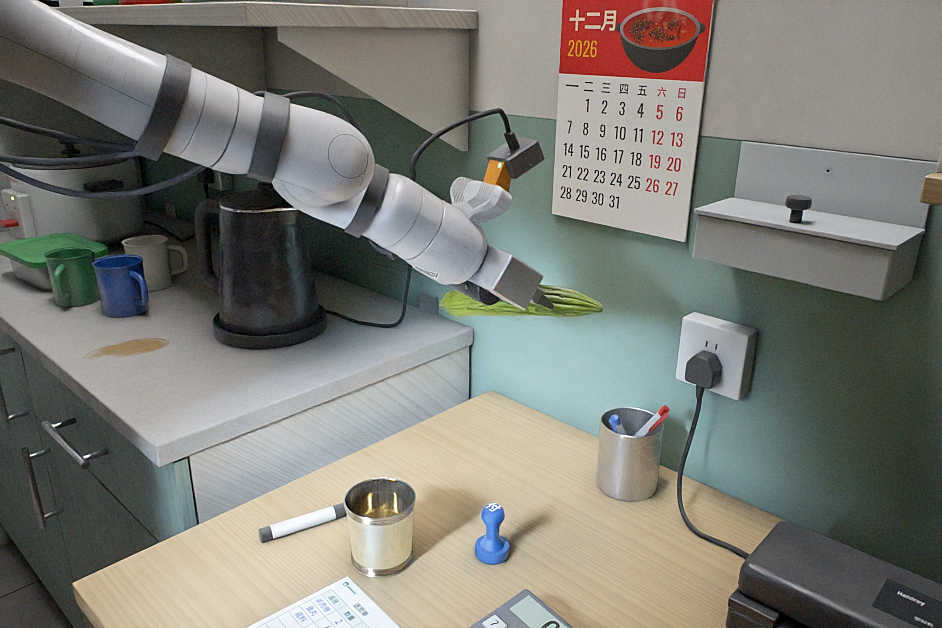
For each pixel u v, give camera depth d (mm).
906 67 718
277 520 915
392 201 683
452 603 786
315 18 886
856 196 774
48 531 1546
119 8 1039
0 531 1995
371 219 692
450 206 734
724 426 960
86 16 1124
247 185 1653
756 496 953
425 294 1309
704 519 927
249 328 1150
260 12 835
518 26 1027
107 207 1606
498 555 840
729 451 964
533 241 1107
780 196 829
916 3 700
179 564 838
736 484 969
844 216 783
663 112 902
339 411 1084
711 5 828
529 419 1161
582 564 846
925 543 820
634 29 901
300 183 620
